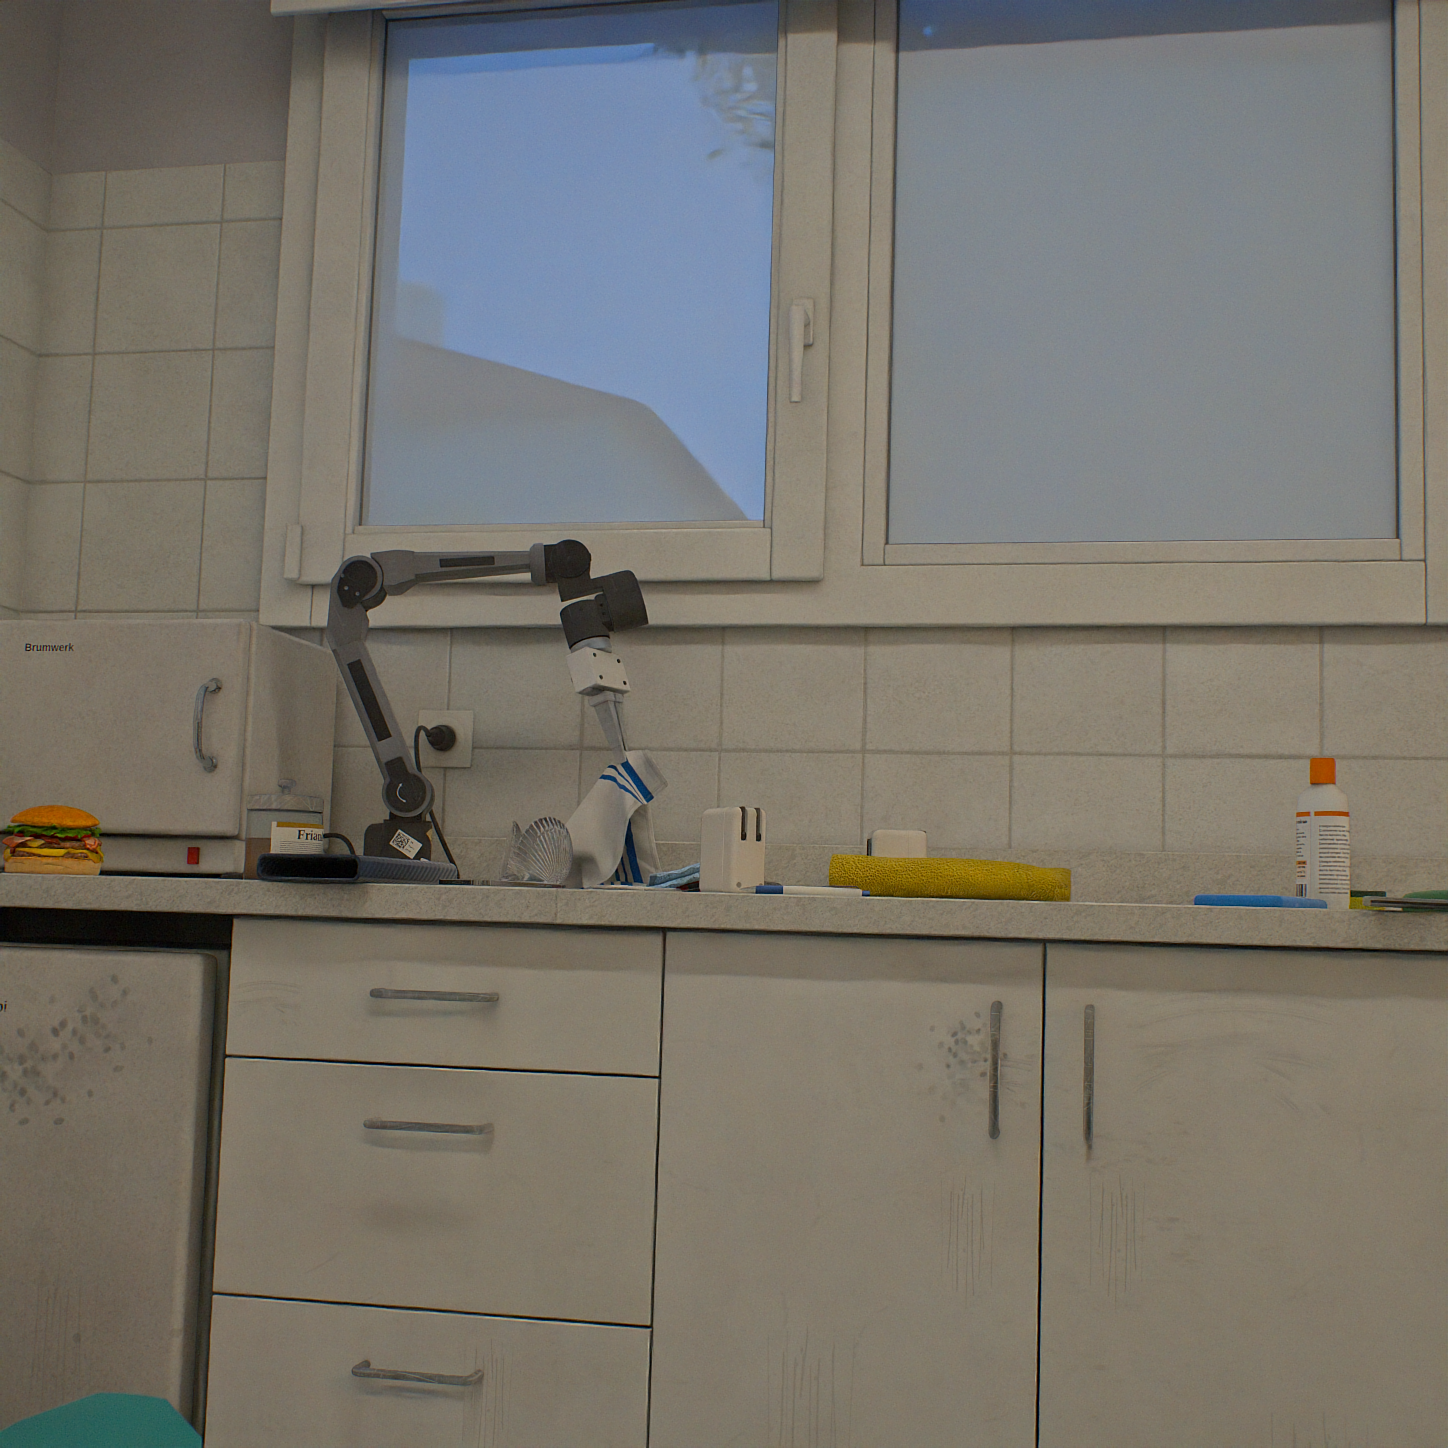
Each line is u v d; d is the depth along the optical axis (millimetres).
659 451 2684
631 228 2729
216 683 2413
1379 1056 1866
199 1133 2136
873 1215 1951
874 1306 1941
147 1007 2141
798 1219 1966
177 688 2432
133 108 2947
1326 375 2518
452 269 2780
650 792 2446
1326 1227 1859
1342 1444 1835
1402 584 2448
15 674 2482
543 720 2693
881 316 2632
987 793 2553
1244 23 2592
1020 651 2565
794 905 1982
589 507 2696
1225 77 2589
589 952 2043
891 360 2641
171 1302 2098
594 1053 2029
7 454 2845
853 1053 1973
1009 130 2644
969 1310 1921
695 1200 1990
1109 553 2532
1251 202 2563
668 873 2235
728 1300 1972
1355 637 2477
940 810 2564
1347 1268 1851
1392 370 2501
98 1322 2113
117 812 2431
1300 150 2557
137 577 2849
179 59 2940
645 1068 2016
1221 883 2460
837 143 2670
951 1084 1949
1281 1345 1856
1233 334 2549
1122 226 2596
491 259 2769
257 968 2119
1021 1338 1907
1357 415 2504
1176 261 2576
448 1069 2062
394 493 2760
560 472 2711
